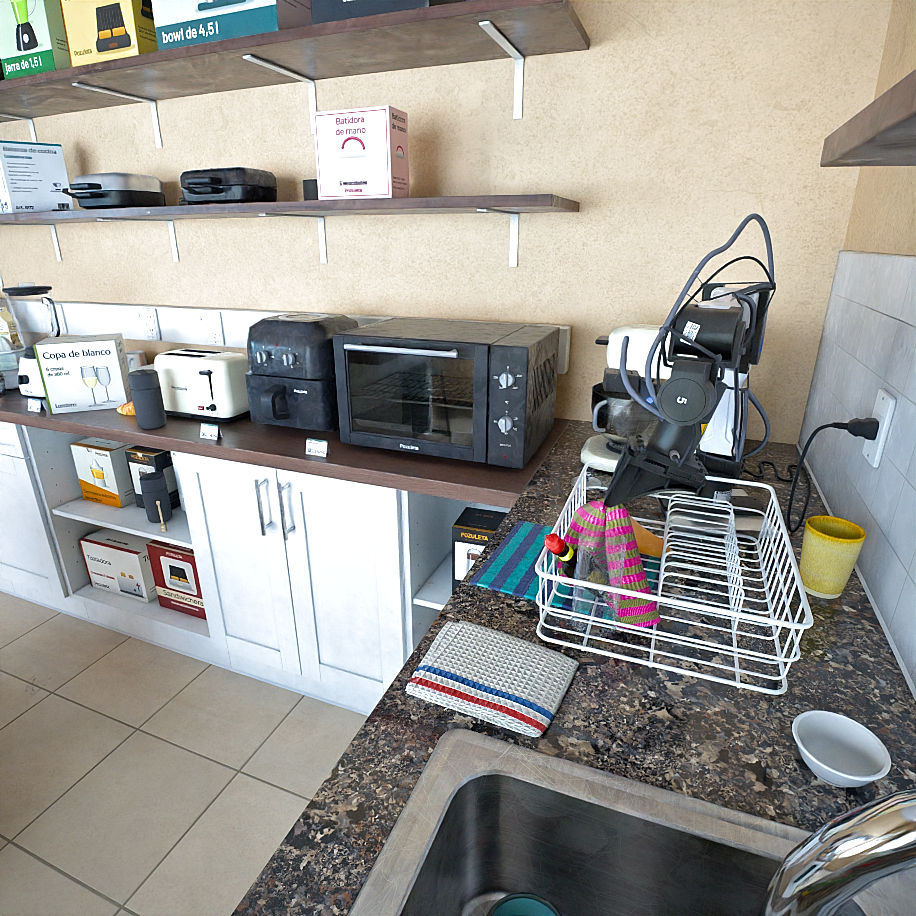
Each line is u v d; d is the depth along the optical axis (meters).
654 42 1.355
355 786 0.577
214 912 1.274
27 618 2.275
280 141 1.792
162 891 1.314
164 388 1.733
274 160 1.821
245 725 1.784
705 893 0.541
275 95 1.747
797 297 1.424
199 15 1.402
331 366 1.541
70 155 2.118
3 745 1.694
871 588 0.880
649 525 1.105
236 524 1.669
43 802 1.521
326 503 1.515
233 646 1.857
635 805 0.554
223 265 2.028
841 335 1.245
